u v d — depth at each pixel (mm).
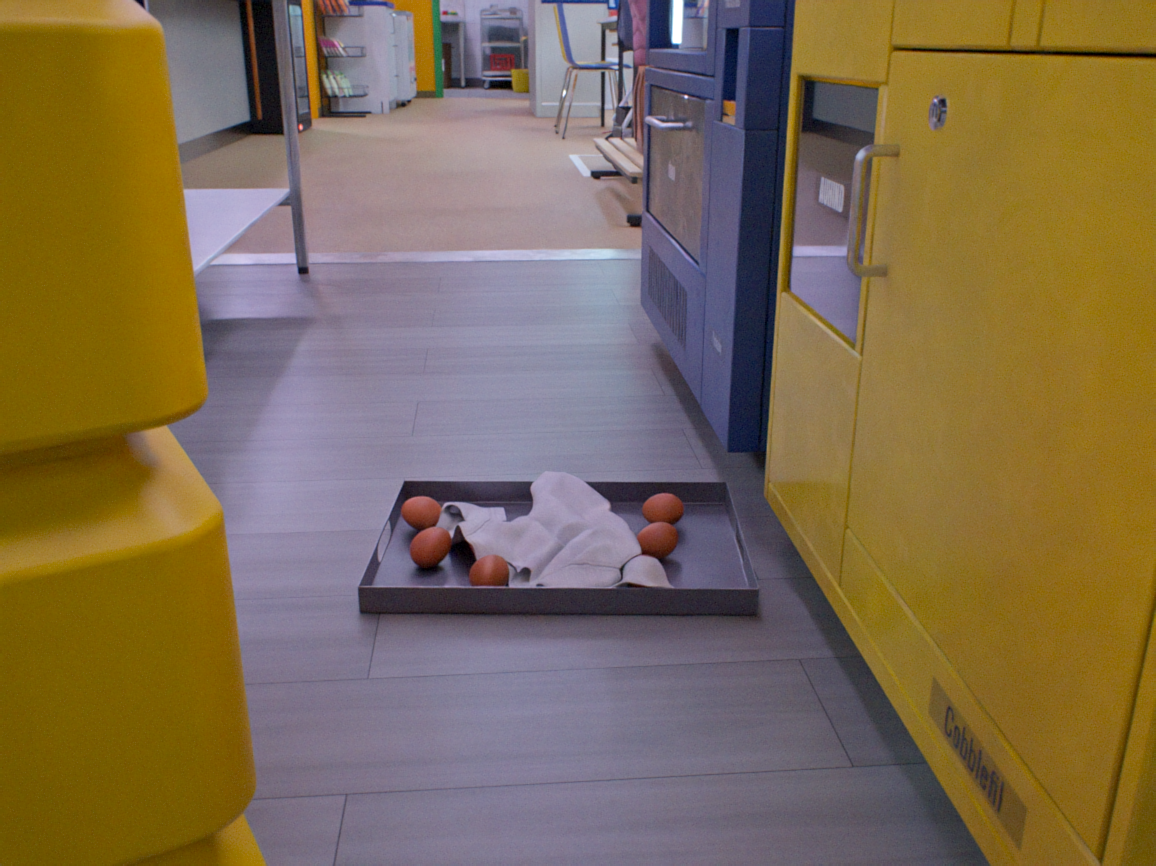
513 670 1115
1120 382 590
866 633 1014
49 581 631
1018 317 702
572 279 2931
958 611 807
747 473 1624
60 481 654
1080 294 627
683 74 1759
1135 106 569
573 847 871
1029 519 695
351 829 890
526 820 901
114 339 609
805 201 1243
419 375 2092
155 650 676
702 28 2133
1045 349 669
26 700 645
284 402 1934
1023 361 697
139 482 673
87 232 586
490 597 1213
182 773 711
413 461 1666
